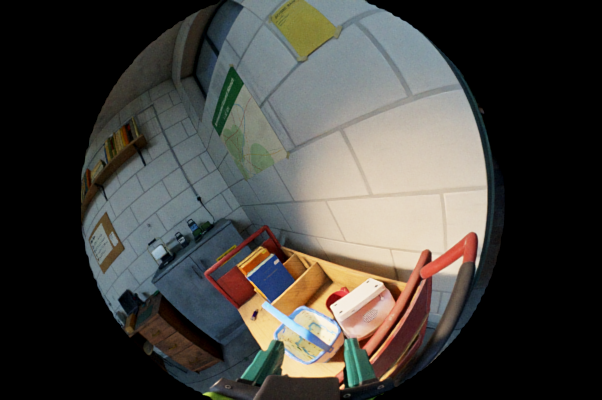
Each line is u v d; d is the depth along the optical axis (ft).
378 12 0.452
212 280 2.482
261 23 1.144
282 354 0.385
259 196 4.025
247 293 2.788
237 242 4.461
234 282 2.690
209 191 5.376
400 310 0.652
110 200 3.419
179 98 4.708
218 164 5.170
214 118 3.394
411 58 0.647
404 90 0.867
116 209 3.569
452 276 1.234
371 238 2.037
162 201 4.548
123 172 3.740
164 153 4.575
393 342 0.691
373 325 1.172
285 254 3.170
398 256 1.821
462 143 0.722
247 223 6.004
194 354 2.862
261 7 0.928
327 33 0.904
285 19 0.972
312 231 3.102
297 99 1.626
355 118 1.325
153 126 4.286
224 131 3.383
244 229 5.943
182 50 2.602
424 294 0.905
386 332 0.590
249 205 5.093
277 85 1.682
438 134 0.857
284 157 2.398
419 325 1.004
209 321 3.820
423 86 0.733
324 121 1.574
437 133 0.860
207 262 4.013
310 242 3.441
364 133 1.347
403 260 1.785
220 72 2.216
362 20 0.635
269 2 0.825
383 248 1.968
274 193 3.338
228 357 3.456
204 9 1.160
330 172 1.942
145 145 4.091
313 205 2.597
